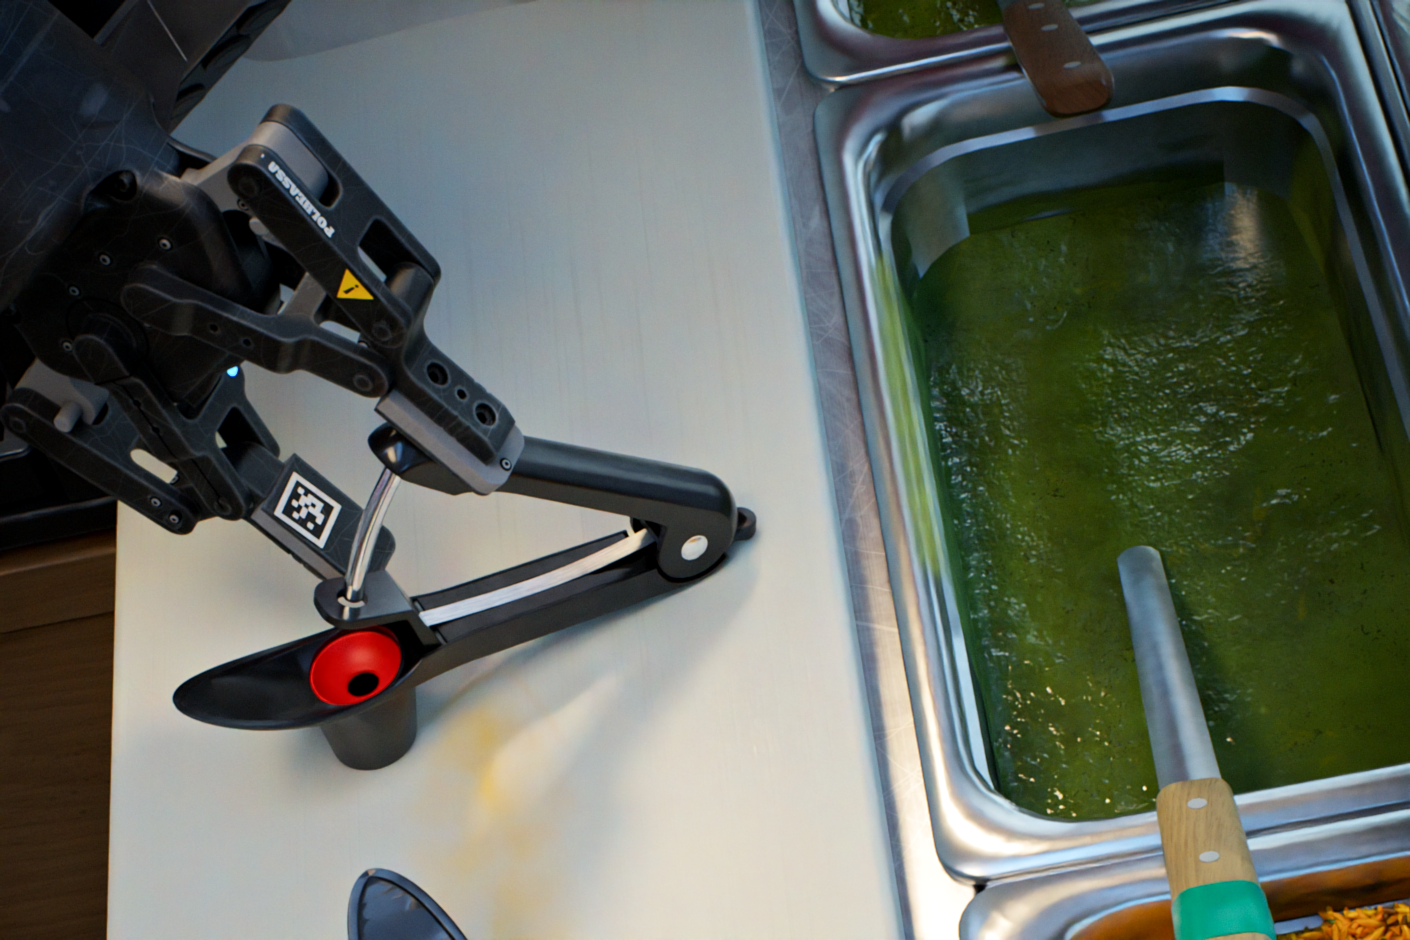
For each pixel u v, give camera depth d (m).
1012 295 1.033
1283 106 1.007
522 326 0.946
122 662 0.901
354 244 0.748
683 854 0.822
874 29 1.074
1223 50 1.004
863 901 0.802
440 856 0.838
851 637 0.855
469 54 1.023
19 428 0.827
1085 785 0.916
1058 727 0.930
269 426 0.944
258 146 0.735
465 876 0.833
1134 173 1.036
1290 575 0.944
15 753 1.403
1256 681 0.925
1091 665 0.941
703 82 0.992
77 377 0.809
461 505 0.909
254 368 0.959
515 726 0.858
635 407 0.917
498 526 0.902
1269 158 1.026
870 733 0.850
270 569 0.910
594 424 0.917
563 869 0.827
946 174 1.030
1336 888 0.823
